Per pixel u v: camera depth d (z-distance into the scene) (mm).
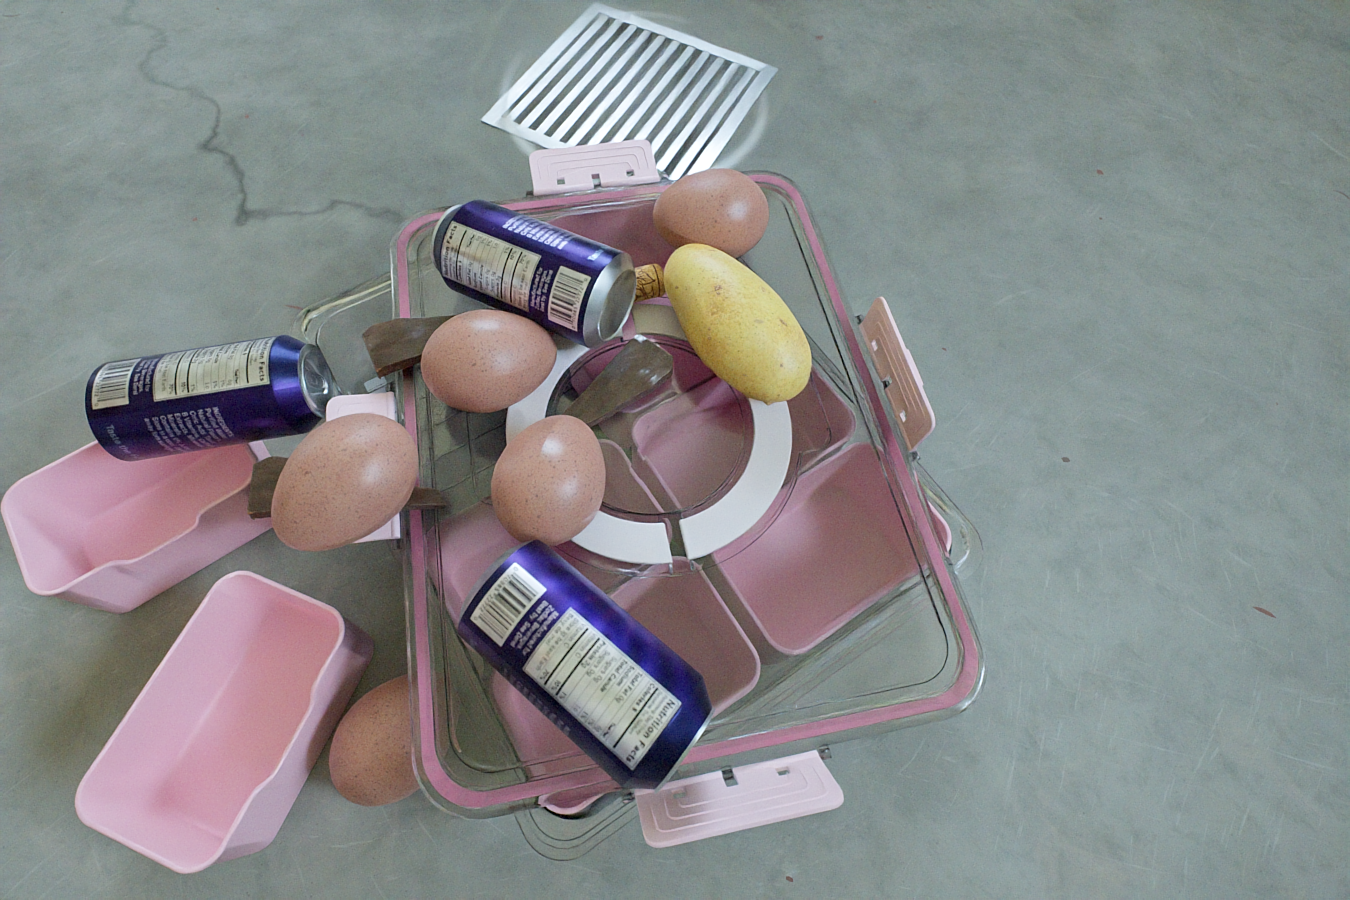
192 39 707
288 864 383
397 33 722
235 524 439
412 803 398
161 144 637
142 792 381
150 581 429
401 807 397
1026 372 547
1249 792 412
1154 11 775
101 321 545
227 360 382
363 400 413
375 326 424
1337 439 526
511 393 384
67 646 432
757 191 435
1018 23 758
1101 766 417
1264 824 405
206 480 483
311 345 409
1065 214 628
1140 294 587
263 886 378
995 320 570
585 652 299
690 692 298
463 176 630
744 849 392
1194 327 572
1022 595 464
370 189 619
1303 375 553
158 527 467
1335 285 597
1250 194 645
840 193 633
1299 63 738
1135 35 753
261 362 380
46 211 596
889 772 412
